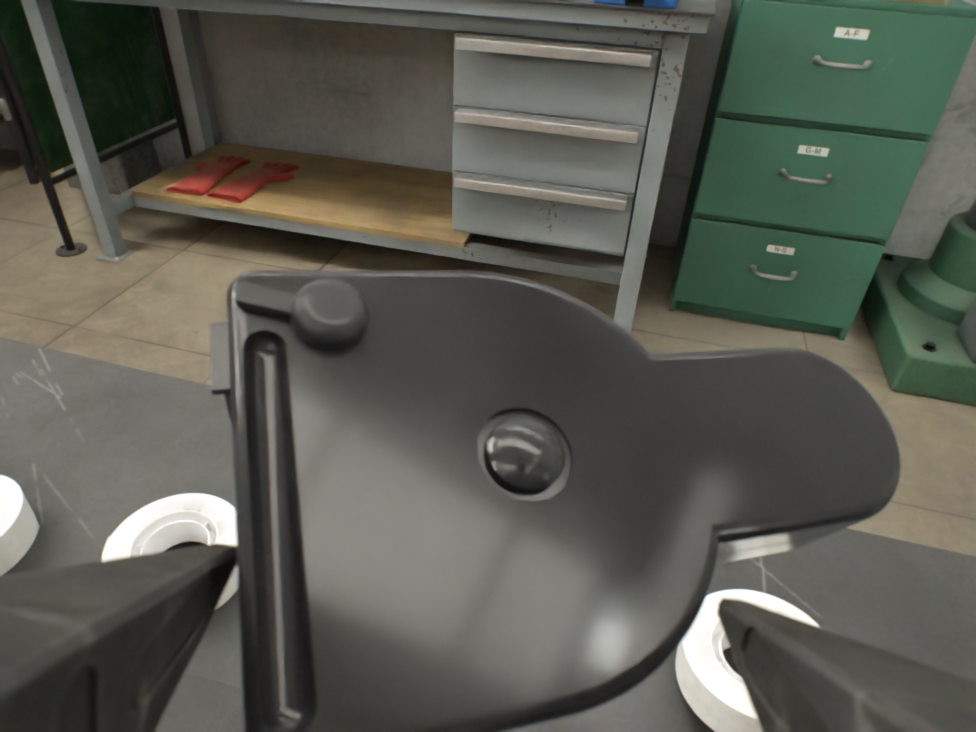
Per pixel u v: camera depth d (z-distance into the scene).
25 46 1.923
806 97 1.574
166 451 0.350
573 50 1.402
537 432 0.111
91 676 0.065
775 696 0.090
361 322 0.112
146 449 0.351
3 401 0.379
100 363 0.410
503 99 1.536
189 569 0.090
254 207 2.091
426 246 1.979
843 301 1.828
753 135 1.655
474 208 1.715
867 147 1.597
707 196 1.773
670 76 1.403
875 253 1.731
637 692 0.253
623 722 0.244
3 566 0.285
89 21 2.116
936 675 0.079
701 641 0.250
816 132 1.610
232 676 0.254
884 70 1.498
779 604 0.263
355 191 2.217
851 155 1.617
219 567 0.099
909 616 0.282
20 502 0.296
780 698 0.089
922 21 1.427
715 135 1.681
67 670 0.060
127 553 0.276
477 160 1.639
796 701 0.085
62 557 0.295
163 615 0.080
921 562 0.305
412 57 2.256
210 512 0.295
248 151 2.504
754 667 0.097
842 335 1.899
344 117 2.452
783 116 1.611
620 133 1.472
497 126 1.542
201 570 0.093
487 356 0.120
